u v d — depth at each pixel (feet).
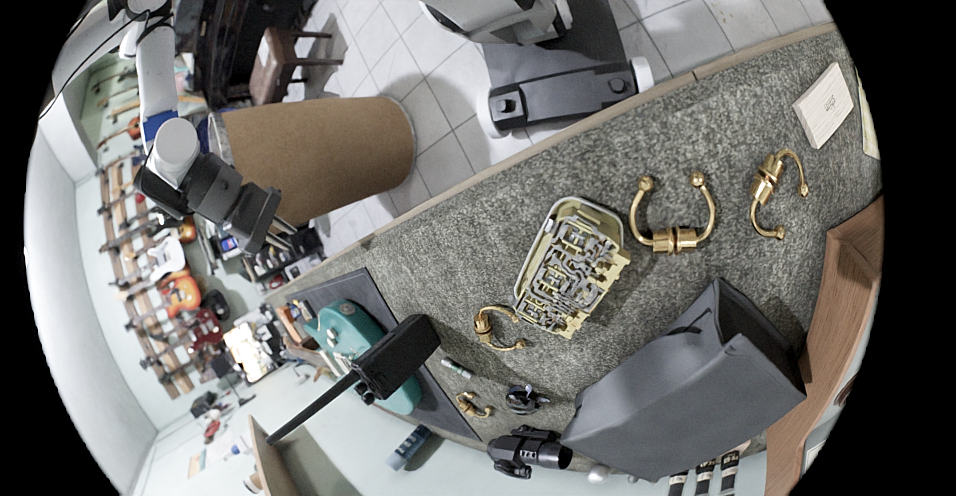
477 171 3.759
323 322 1.675
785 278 0.282
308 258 7.986
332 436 2.343
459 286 0.993
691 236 0.429
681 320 0.500
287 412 3.163
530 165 0.671
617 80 1.692
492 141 3.451
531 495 1.025
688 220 0.466
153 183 0.561
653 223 0.526
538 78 2.258
